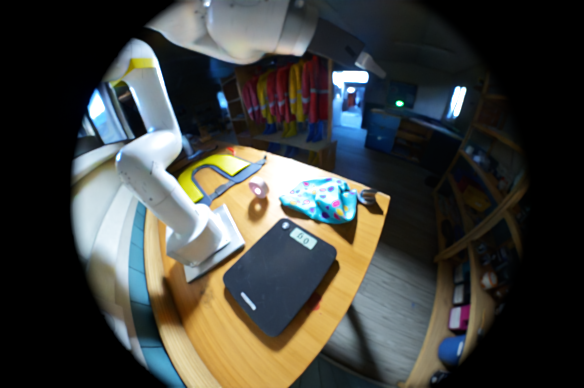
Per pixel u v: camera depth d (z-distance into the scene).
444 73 1.340
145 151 0.112
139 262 0.166
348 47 0.097
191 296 0.185
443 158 1.614
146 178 0.117
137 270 0.145
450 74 1.236
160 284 0.169
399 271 0.875
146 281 0.152
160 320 0.098
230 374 0.085
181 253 0.193
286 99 1.355
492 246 0.359
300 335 0.150
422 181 1.755
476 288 0.261
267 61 2.612
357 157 2.400
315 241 0.268
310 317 0.173
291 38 0.081
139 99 0.099
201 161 0.667
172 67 1.119
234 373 0.088
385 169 2.053
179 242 0.197
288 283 0.207
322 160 1.638
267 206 0.378
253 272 0.223
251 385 0.076
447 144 1.434
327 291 0.205
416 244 1.021
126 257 0.131
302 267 0.229
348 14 0.698
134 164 0.096
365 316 0.681
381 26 0.789
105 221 0.099
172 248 0.186
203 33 0.068
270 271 0.225
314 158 2.095
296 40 0.084
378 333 0.560
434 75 1.570
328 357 0.495
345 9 0.608
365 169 2.070
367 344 0.519
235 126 2.517
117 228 0.132
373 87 2.870
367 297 0.785
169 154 0.168
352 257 0.250
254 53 0.107
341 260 0.248
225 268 0.243
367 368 0.382
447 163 1.592
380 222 0.306
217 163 0.608
